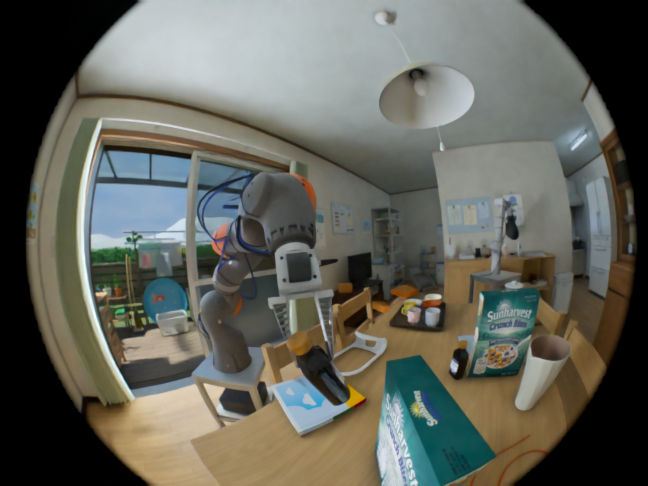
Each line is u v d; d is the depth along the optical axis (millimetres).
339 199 2963
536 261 1459
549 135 1000
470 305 942
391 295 3502
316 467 175
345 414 351
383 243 4433
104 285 1192
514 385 237
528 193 1518
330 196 2768
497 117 1227
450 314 893
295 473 153
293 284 264
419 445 77
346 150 2484
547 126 877
